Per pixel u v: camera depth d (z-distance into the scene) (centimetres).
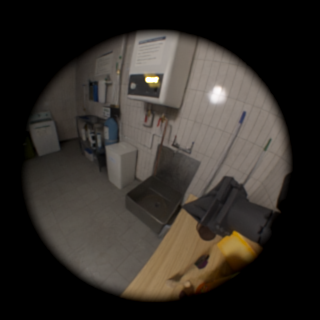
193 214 19.0
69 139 245.9
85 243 78.7
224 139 78.2
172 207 132.9
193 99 80.1
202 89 72.7
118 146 133.7
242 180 79.8
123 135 150.7
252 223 10.3
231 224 13.2
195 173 105.4
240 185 14.3
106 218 106.7
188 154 102.8
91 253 73.0
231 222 13.2
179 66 55.9
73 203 110.2
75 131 250.9
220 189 16.0
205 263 17.2
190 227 31.1
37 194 101.1
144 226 108.6
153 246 91.8
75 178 145.0
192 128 90.8
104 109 122.8
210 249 25.2
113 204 124.4
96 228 94.3
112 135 139.3
